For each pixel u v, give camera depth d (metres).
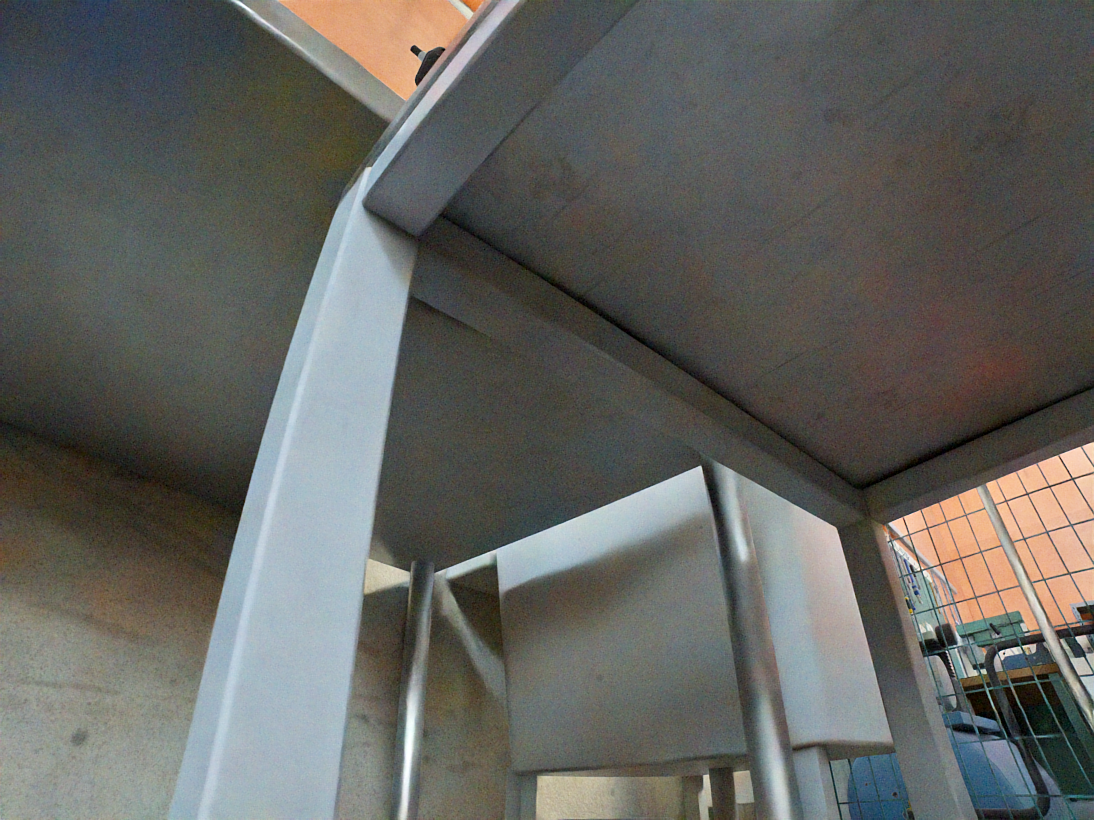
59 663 0.559
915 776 0.342
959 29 0.182
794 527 0.647
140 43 0.289
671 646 0.664
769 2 0.179
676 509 0.737
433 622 0.954
